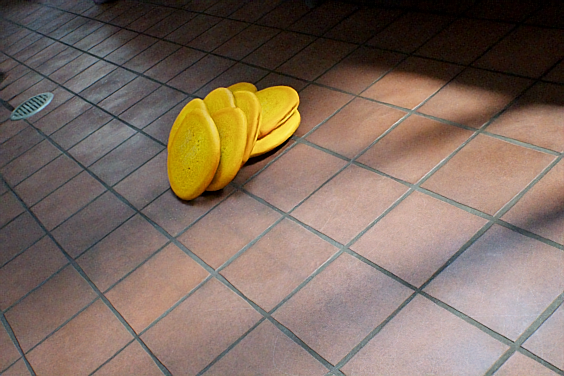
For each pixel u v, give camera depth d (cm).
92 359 106.4
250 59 173.6
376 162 118.2
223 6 213.9
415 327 87.1
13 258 140.7
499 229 94.8
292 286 101.9
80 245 134.5
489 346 80.7
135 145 160.2
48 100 207.0
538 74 120.1
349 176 118.0
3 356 115.9
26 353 114.1
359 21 166.2
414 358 83.5
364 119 130.5
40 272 132.4
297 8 188.5
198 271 113.5
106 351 106.6
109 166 156.9
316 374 87.3
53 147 178.2
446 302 88.4
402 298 91.8
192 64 186.1
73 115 190.5
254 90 152.5
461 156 110.5
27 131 194.5
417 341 85.3
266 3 201.1
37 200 157.5
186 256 118.1
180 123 135.4
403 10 161.4
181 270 115.5
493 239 93.8
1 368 113.5
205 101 141.6
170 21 222.5
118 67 207.2
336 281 99.1
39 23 288.2
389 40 152.2
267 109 137.2
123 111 179.0
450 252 94.9
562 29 128.4
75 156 168.4
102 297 118.2
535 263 87.7
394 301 91.9
